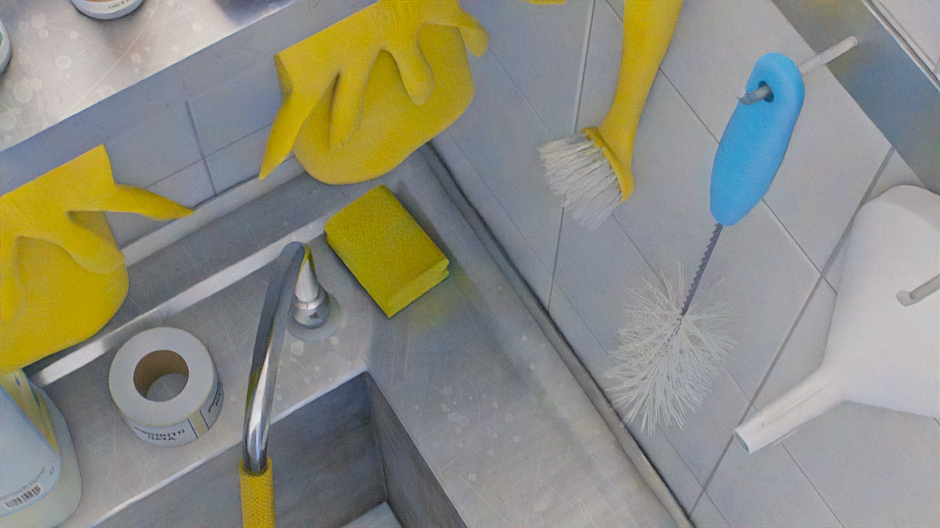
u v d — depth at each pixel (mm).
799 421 566
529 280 1147
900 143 566
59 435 1078
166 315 1180
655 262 879
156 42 605
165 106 624
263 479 1014
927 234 548
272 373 995
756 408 854
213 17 610
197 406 1097
